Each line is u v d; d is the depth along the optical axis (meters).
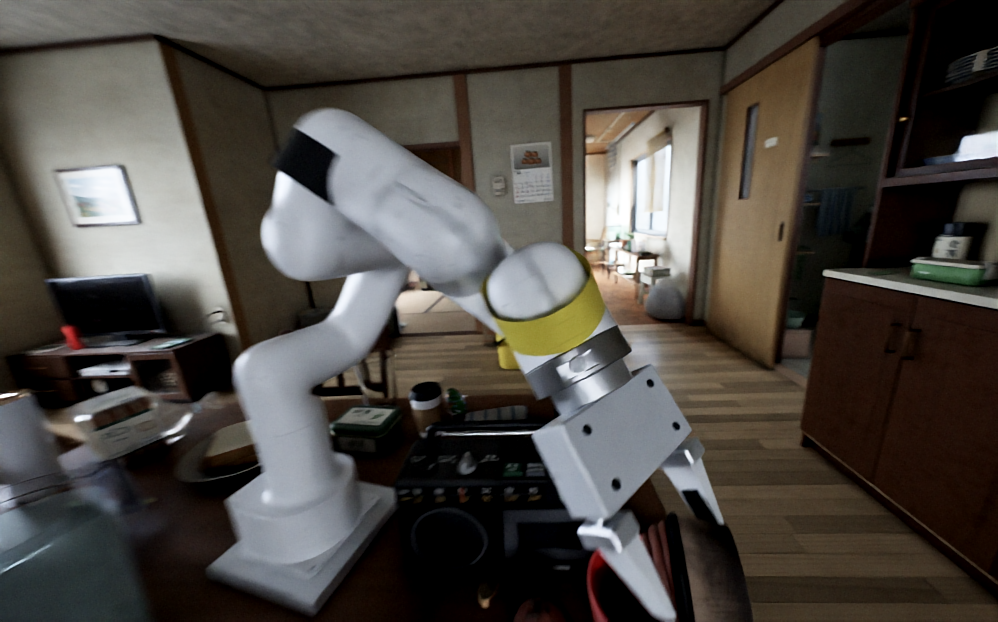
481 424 0.441
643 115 4.649
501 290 0.238
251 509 0.433
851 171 2.987
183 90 2.331
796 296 3.282
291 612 0.398
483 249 0.255
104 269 2.588
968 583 1.016
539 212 3.215
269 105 3.095
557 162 3.097
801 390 2.114
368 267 0.377
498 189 3.156
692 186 3.483
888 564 1.082
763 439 1.694
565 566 0.419
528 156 3.094
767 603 0.996
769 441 1.677
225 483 0.614
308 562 0.433
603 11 2.211
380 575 0.434
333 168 0.266
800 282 3.247
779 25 2.215
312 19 2.110
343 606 0.401
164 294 2.616
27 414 0.575
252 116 2.912
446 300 5.199
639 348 2.918
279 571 0.429
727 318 2.879
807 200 2.430
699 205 3.114
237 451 0.628
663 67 2.860
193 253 2.522
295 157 0.269
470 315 4.279
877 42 2.744
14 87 2.291
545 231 3.256
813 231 3.126
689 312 3.407
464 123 3.042
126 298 2.423
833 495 1.348
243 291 2.742
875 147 2.931
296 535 0.426
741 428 1.787
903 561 1.088
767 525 1.239
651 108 2.986
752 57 2.488
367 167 0.259
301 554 0.434
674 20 2.366
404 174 0.256
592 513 0.198
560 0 2.072
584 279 0.237
